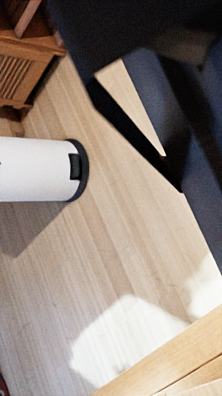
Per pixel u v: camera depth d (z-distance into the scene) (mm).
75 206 2245
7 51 2133
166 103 86
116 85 2048
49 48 2251
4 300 2716
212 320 531
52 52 2257
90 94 56
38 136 2477
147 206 1909
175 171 106
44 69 2305
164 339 1836
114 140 2054
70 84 2284
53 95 2385
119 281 2023
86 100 2194
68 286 2279
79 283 2219
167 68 78
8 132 2485
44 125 2439
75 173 2143
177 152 95
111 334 2056
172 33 51
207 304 1691
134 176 1964
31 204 2518
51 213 2385
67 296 2285
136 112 1959
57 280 2344
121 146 2022
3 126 2491
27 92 2386
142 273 1925
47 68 2401
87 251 2178
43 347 2429
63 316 2307
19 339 2597
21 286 2584
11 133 2492
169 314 1819
